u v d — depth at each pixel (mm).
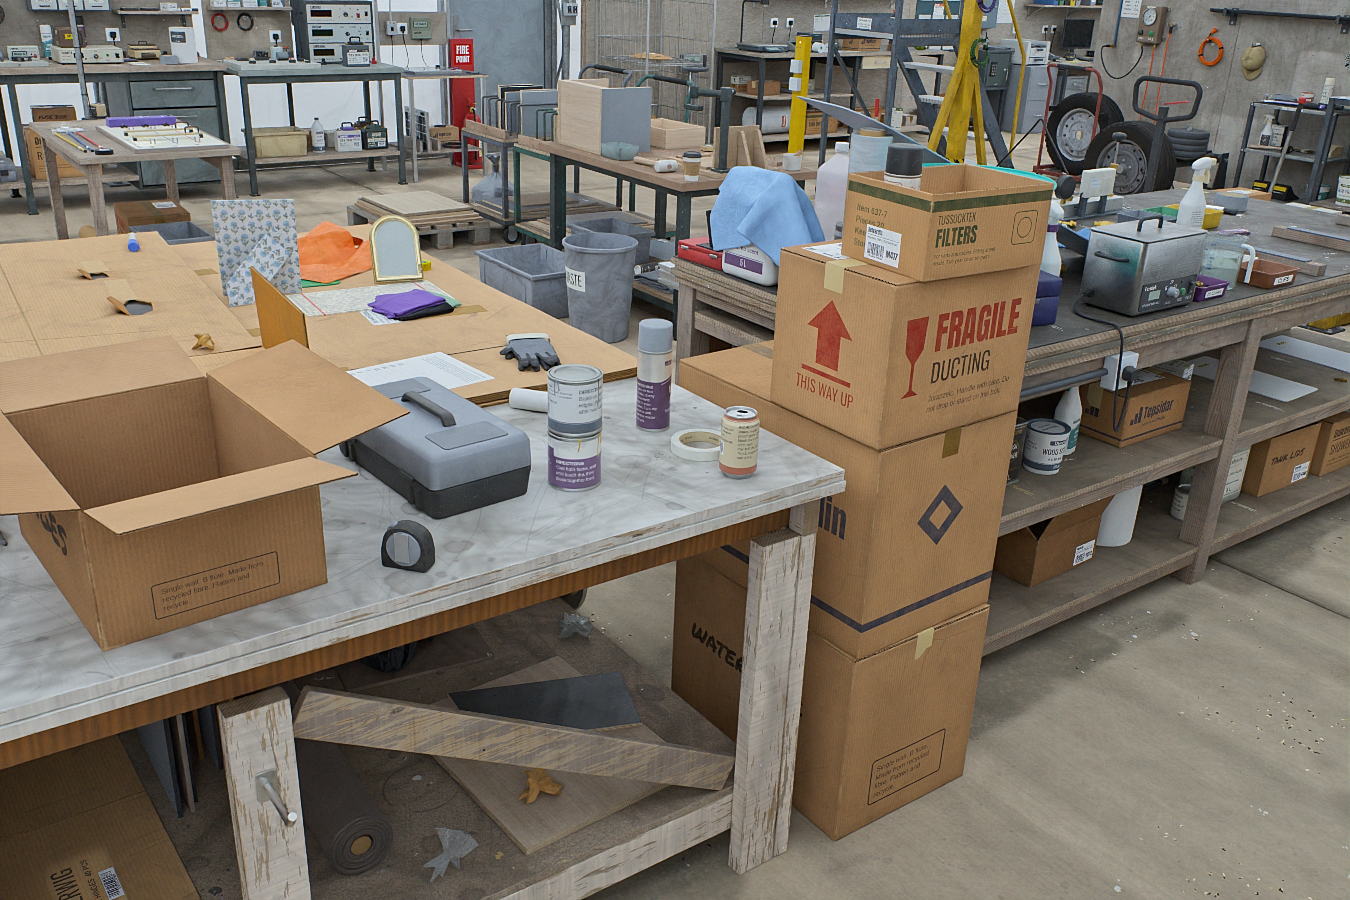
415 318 2765
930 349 2140
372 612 1625
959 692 2594
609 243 5690
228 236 2811
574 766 2070
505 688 2584
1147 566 3434
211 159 5759
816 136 11251
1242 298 3183
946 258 2054
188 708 1595
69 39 7555
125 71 7609
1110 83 10502
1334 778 2767
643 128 6036
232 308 2792
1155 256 2906
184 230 6049
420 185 9008
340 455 2083
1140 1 10114
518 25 10193
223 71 8575
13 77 7285
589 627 2875
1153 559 3476
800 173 5702
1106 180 4077
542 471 2053
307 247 3190
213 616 1572
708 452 2115
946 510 2353
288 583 1629
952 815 2595
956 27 8416
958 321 2161
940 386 2193
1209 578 3657
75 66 7466
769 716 2282
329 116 9559
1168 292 2986
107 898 2008
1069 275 3339
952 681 2563
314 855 2126
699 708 2836
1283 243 3851
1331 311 3573
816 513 2162
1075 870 2452
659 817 2255
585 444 1952
